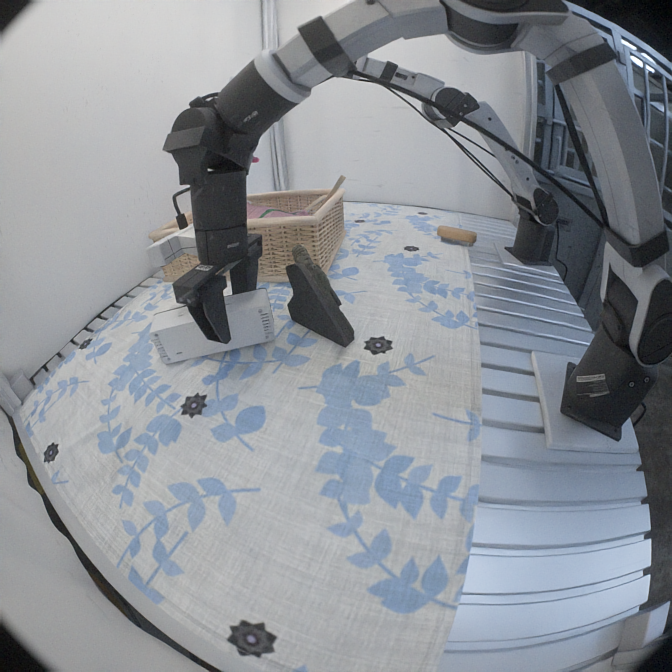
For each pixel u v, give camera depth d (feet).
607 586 0.263
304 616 0.387
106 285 1.491
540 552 0.453
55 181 0.886
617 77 0.182
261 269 1.534
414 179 2.788
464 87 1.944
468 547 0.494
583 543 0.401
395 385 0.941
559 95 0.379
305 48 0.410
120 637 0.166
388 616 0.381
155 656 0.173
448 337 1.125
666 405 2.701
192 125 0.559
